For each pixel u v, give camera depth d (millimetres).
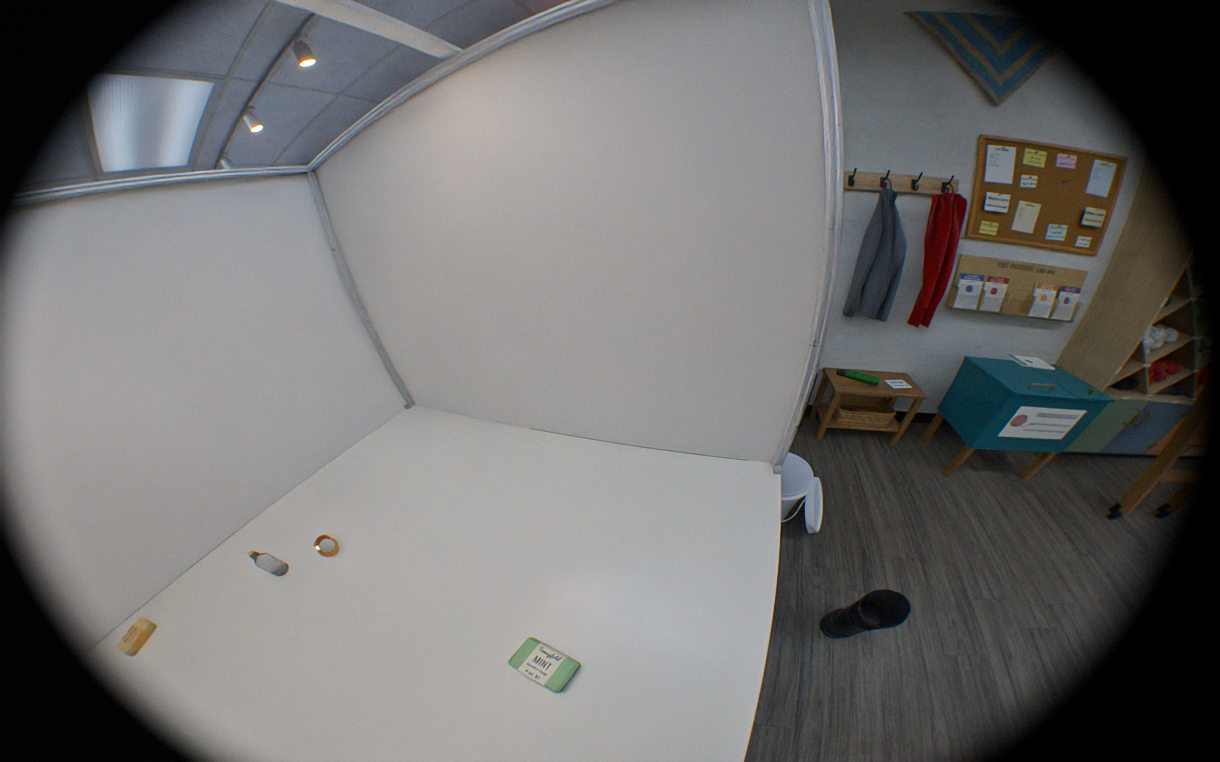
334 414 822
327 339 781
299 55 539
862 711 394
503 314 660
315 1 119
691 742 182
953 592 615
